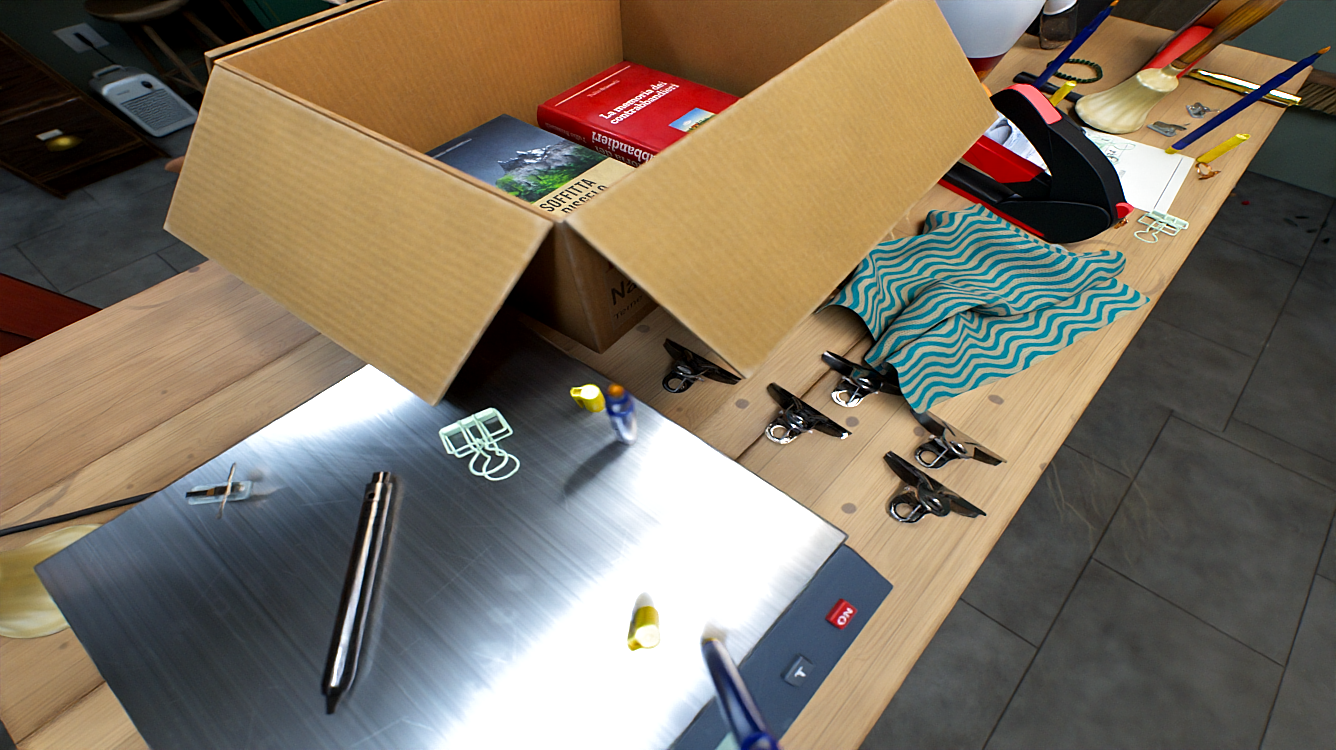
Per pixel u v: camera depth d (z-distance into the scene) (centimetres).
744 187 23.7
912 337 34.7
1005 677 91.4
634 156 41.3
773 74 42.6
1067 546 104.1
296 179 25.0
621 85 45.1
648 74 46.2
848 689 25.7
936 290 36.8
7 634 26.3
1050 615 97.0
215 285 40.7
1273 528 106.2
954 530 30.1
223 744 19.4
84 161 159.7
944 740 86.3
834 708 25.3
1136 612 97.3
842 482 31.7
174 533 23.7
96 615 21.8
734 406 34.7
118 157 167.5
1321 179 163.7
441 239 21.9
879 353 35.2
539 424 26.9
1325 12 135.5
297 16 174.9
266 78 28.6
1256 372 127.7
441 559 23.1
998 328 38.2
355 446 26.2
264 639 21.3
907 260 41.5
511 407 27.5
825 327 38.5
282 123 24.8
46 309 76.7
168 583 22.5
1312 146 158.5
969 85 33.8
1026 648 93.9
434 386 23.2
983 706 89.0
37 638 26.9
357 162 23.2
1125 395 123.9
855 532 30.0
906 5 30.3
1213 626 96.0
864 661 26.4
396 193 22.6
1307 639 94.9
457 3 33.8
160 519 24.1
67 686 25.7
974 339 36.2
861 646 26.8
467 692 20.3
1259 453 115.5
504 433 26.6
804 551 23.3
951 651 93.6
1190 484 111.4
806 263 25.8
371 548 22.5
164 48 158.7
